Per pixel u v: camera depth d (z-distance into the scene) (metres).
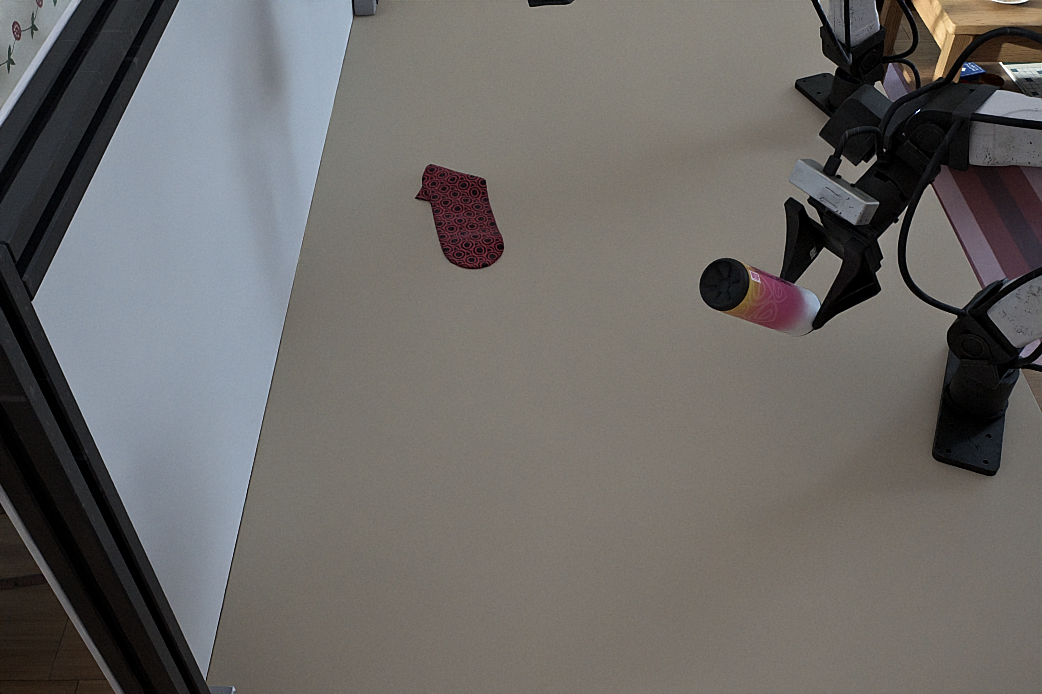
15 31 1.858
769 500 1.086
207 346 0.953
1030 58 2.434
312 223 1.418
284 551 1.040
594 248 1.380
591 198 1.458
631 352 1.241
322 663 0.953
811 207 1.445
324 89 1.554
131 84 0.655
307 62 1.424
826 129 1.073
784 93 1.659
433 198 1.447
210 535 0.959
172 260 0.855
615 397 1.189
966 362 1.096
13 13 1.853
